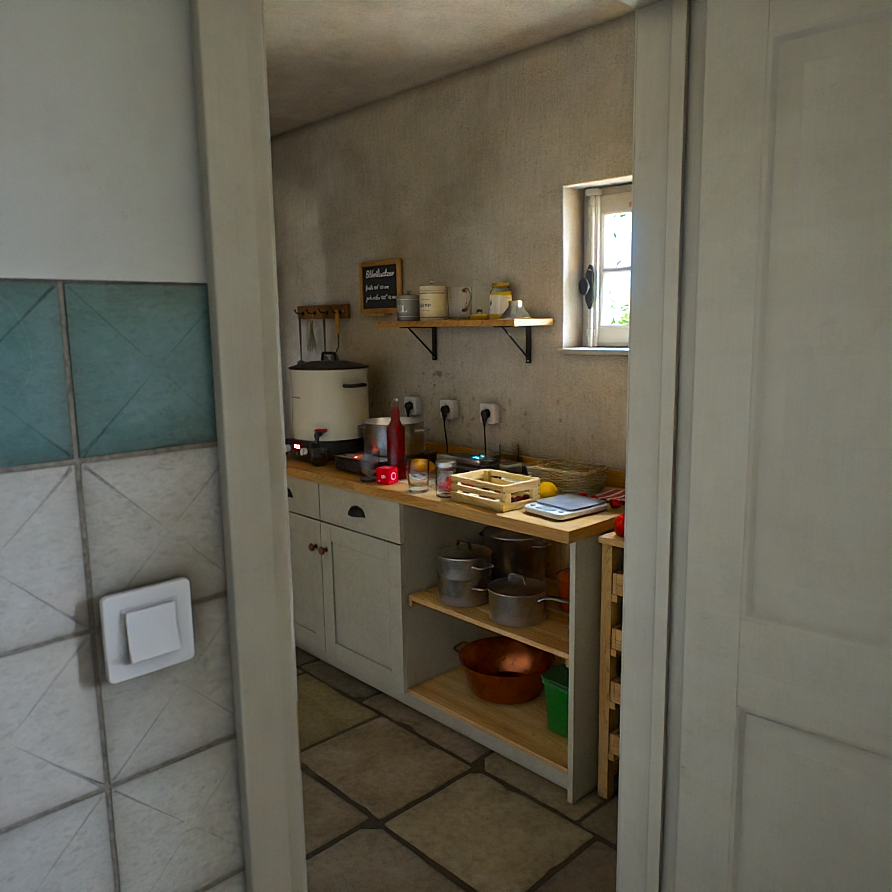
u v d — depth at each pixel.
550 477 2.653
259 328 0.737
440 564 2.733
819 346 1.183
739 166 1.224
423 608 2.907
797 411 1.217
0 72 0.581
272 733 0.796
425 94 3.231
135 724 0.710
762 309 1.234
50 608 0.647
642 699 1.529
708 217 1.267
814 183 1.158
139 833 0.724
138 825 0.722
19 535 0.625
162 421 0.697
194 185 0.694
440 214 3.252
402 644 2.853
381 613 2.938
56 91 0.609
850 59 1.105
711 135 1.246
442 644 2.999
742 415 1.272
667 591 1.443
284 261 4.156
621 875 1.622
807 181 1.164
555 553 2.987
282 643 0.795
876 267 1.118
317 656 3.434
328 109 3.574
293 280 4.116
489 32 2.654
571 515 2.306
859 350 1.147
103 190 0.641
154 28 0.656
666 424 1.402
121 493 0.679
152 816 0.731
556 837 2.216
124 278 0.660
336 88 3.257
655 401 1.426
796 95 1.160
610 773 2.382
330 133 3.730
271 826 0.808
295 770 0.826
